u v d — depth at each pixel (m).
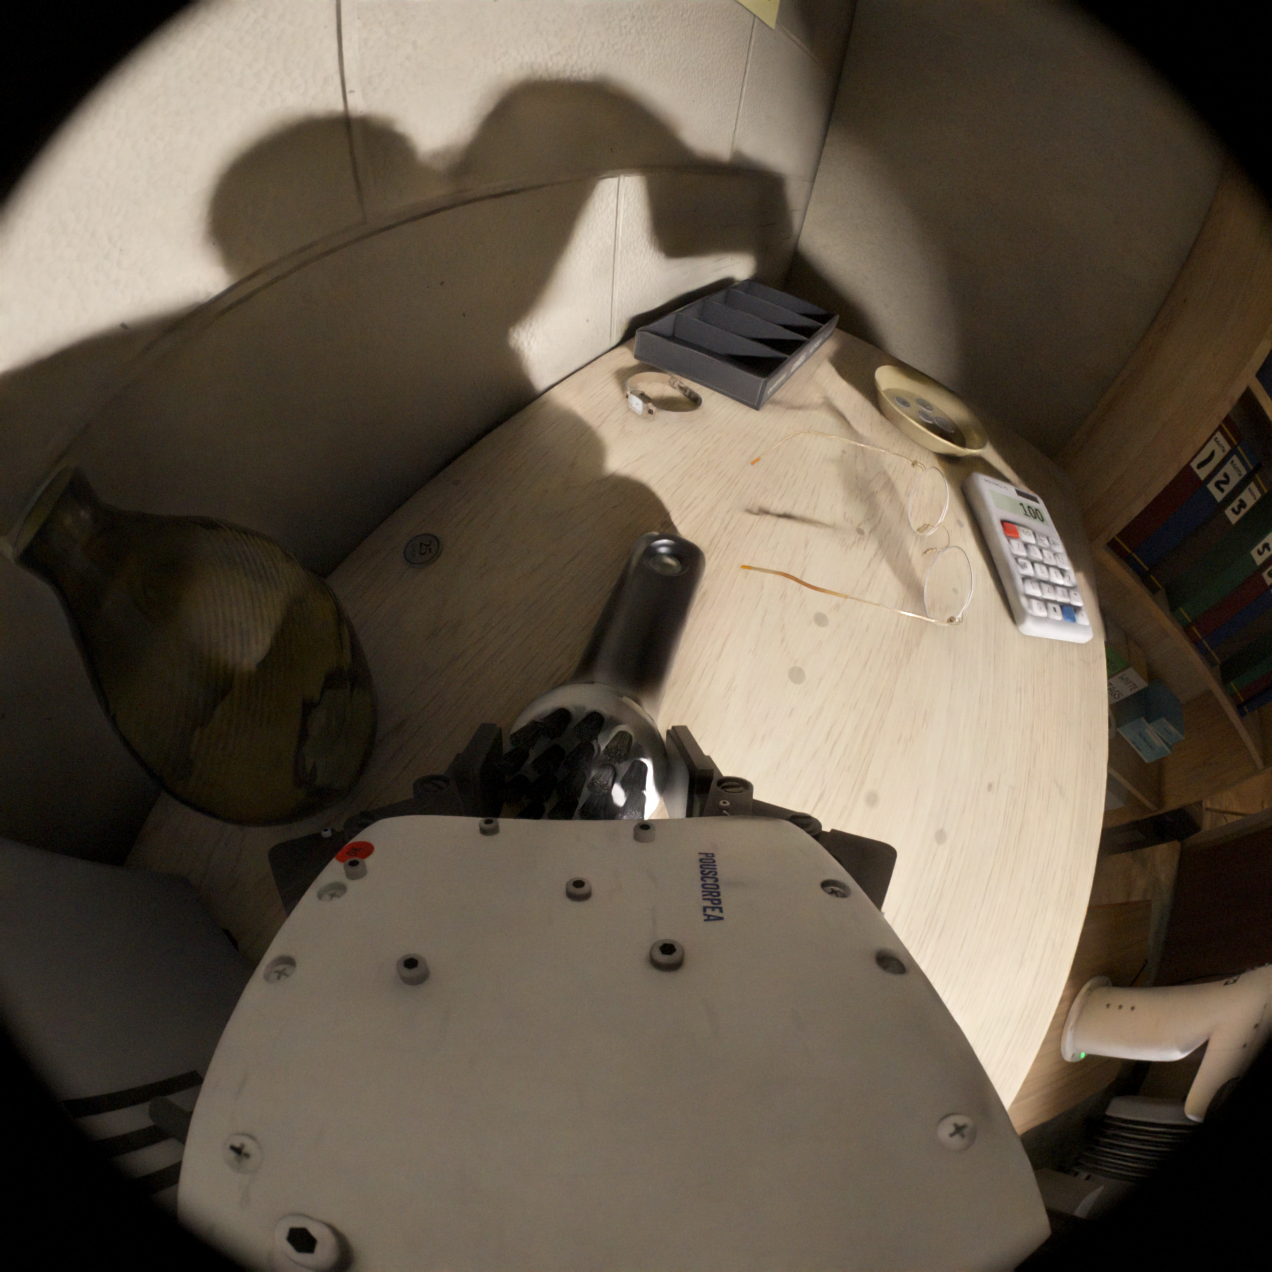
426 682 0.191
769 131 0.297
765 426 0.304
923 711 0.202
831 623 0.224
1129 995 0.158
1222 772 0.360
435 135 0.109
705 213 0.327
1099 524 0.394
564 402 0.299
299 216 0.093
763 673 0.207
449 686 0.191
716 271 0.424
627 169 0.215
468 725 0.183
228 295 0.090
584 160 0.184
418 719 0.182
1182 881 0.697
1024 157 0.235
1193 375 0.191
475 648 0.201
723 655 0.210
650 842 0.075
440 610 0.209
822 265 0.601
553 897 0.056
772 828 0.082
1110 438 0.392
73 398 0.051
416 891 0.054
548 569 0.226
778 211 0.453
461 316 0.203
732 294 0.394
